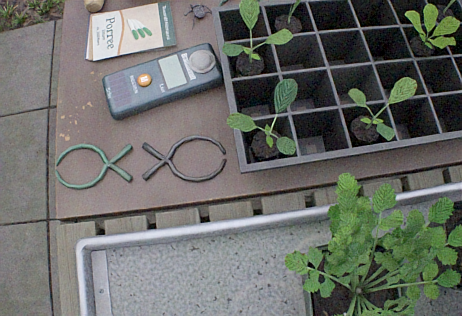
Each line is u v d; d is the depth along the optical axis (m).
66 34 0.543
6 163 1.319
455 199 0.452
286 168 0.474
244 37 0.533
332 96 0.450
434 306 0.409
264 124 0.445
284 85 0.389
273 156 0.437
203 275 0.425
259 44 0.477
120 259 0.430
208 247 0.436
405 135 0.488
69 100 0.506
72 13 0.556
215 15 0.484
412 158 0.478
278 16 0.508
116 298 0.416
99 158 0.479
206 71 0.489
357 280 0.325
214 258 0.432
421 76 0.456
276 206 0.460
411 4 0.514
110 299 0.414
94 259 0.427
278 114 0.437
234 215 0.456
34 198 1.277
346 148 0.430
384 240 0.284
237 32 0.523
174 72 0.491
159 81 0.487
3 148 1.339
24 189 1.287
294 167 0.475
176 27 0.544
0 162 1.321
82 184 0.461
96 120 0.496
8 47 1.490
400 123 0.492
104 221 0.454
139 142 0.486
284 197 0.463
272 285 0.421
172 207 0.469
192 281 0.423
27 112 1.390
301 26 0.492
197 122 0.495
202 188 0.466
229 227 0.422
